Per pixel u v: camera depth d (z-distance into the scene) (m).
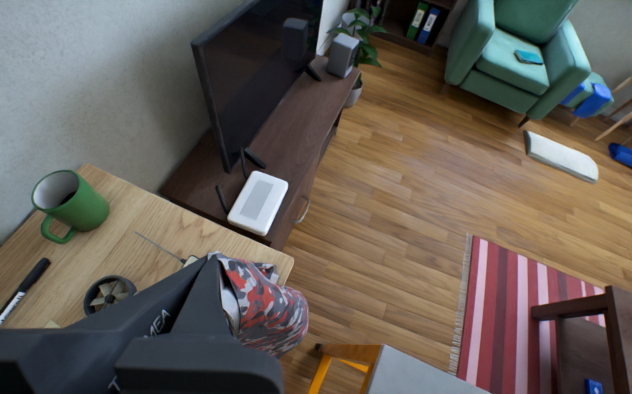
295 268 1.246
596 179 1.831
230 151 0.776
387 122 1.808
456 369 1.115
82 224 0.440
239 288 0.151
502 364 1.141
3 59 0.353
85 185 0.421
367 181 1.544
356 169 1.574
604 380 1.028
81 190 0.409
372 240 1.369
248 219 0.785
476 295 1.290
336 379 1.041
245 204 0.807
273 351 0.367
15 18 0.347
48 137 0.457
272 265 0.471
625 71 2.027
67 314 0.396
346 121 1.755
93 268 0.437
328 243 1.329
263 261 0.490
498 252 1.430
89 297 0.395
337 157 1.598
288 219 1.030
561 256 1.484
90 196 0.431
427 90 2.064
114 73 0.536
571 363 1.047
